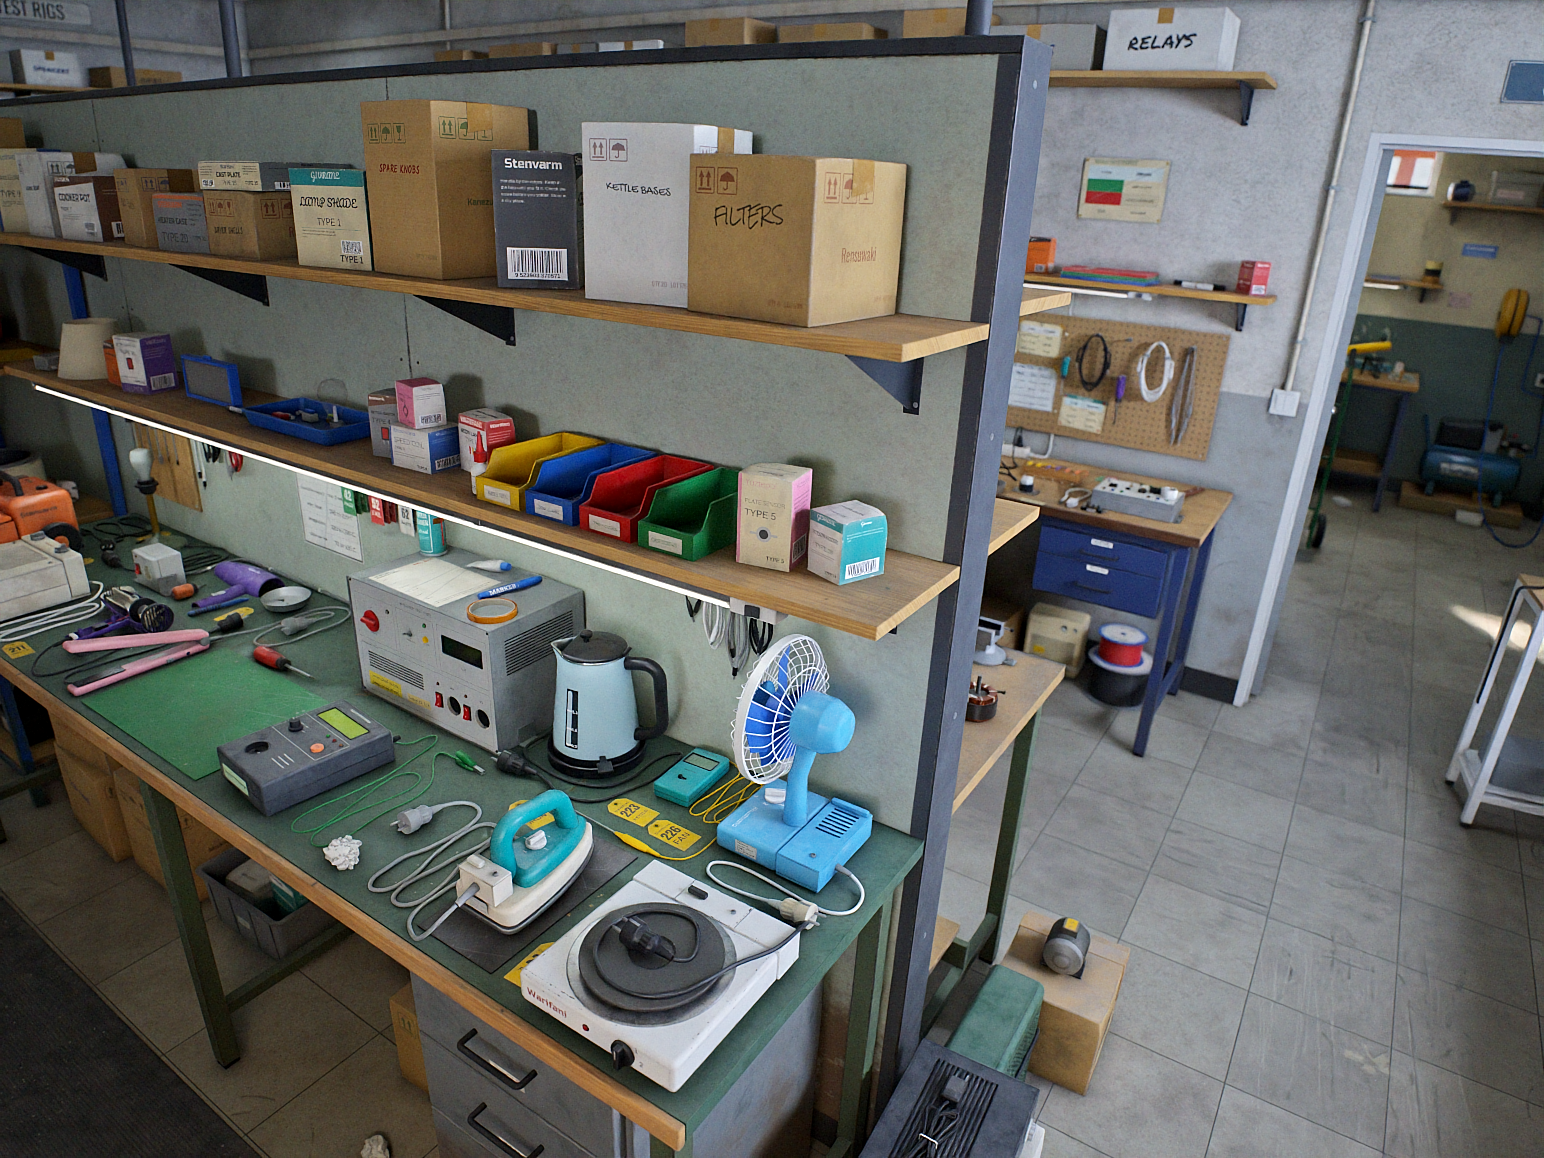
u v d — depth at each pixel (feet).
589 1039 3.753
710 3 13.338
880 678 4.970
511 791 5.363
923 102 3.959
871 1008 5.406
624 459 5.346
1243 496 11.482
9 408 10.463
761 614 4.191
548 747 5.664
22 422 10.359
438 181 4.675
